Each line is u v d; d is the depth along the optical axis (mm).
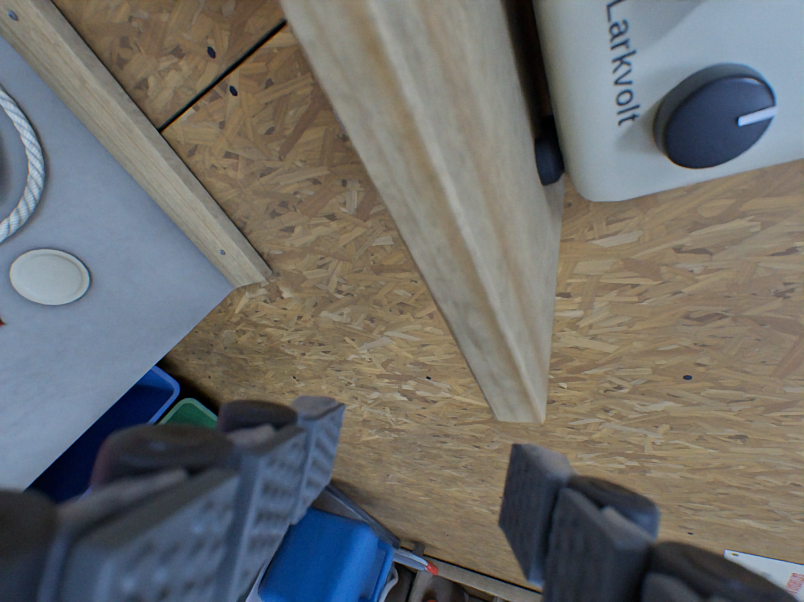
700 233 243
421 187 72
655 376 348
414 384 522
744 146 103
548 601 60
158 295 391
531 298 120
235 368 728
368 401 618
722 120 101
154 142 341
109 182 364
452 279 87
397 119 65
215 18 254
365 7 54
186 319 414
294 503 72
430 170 69
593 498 62
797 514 424
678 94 106
